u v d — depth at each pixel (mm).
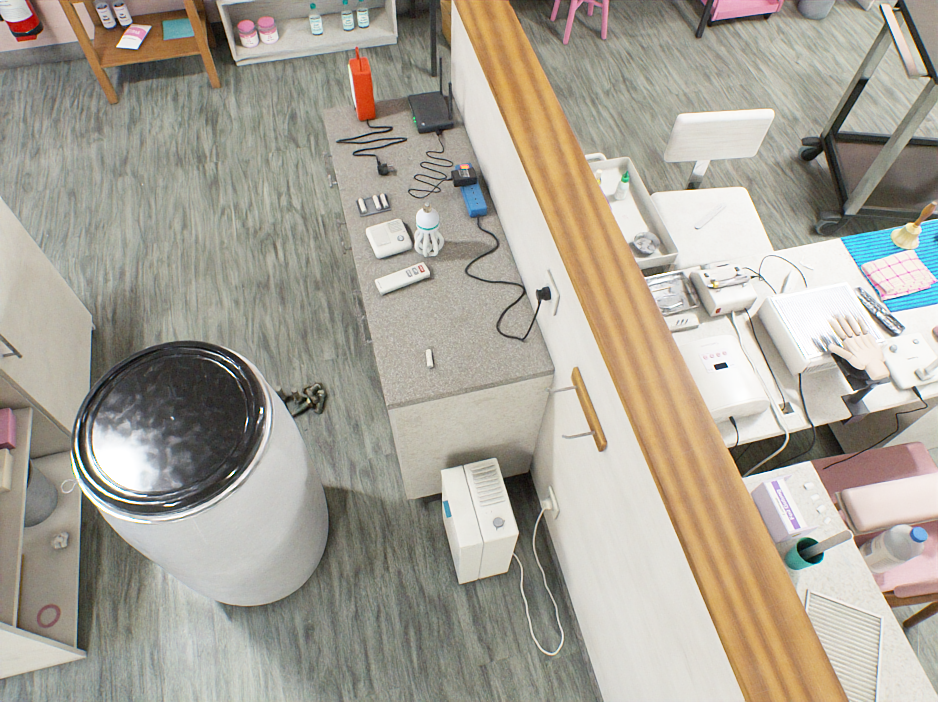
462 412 1901
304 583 2295
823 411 1812
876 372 1703
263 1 3699
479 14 1972
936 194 3073
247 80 3640
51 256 3001
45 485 2252
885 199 3051
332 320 2849
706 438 1286
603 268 1493
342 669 2159
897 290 2005
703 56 3812
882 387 1853
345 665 2165
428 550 2359
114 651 2174
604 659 1927
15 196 3183
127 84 3610
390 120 2318
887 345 1899
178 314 2852
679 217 2511
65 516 2310
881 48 2839
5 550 1921
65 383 2381
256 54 3654
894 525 1828
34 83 3604
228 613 2240
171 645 2186
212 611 2243
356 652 2186
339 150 2238
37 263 2353
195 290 2917
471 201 2079
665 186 3282
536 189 1615
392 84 3641
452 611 2256
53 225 3094
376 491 2466
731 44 3873
